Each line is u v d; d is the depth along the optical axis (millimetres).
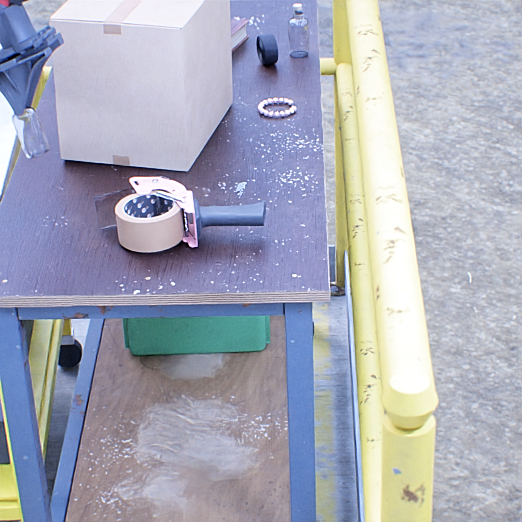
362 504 2718
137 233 2148
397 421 1303
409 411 1289
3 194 2419
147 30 2285
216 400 2777
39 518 2310
